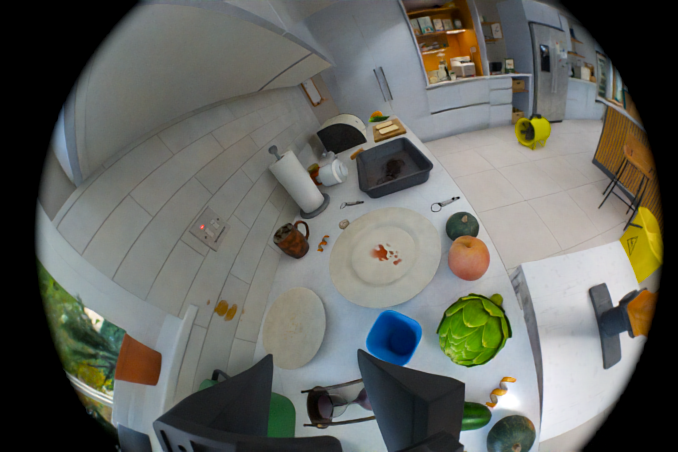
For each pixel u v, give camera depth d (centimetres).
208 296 28.7
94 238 8.1
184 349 19.4
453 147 198.3
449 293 25.9
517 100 152.0
